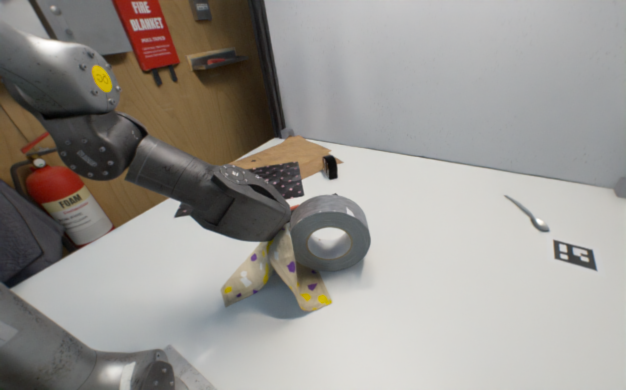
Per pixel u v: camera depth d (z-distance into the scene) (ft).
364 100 2.796
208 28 4.511
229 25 4.824
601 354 1.132
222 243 1.953
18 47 0.695
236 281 1.618
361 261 1.683
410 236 1.824
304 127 3.438
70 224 3.153
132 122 1.078
